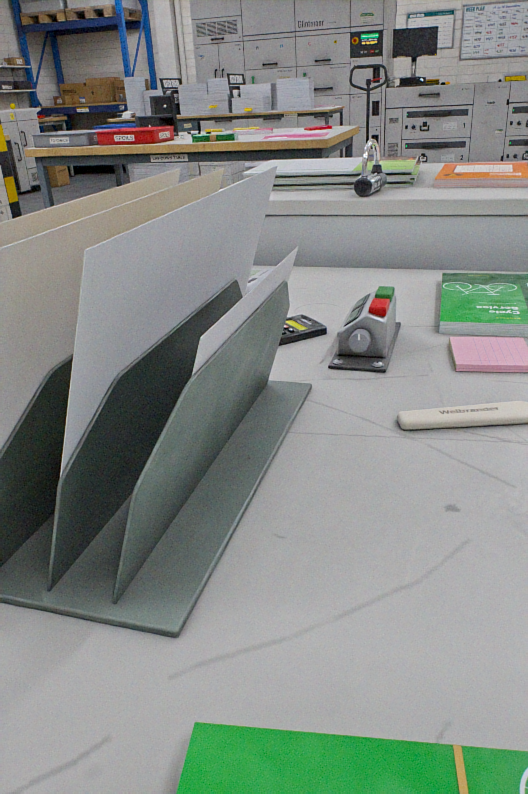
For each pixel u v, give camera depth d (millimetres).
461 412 528
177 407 330
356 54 7076
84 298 279
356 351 645
